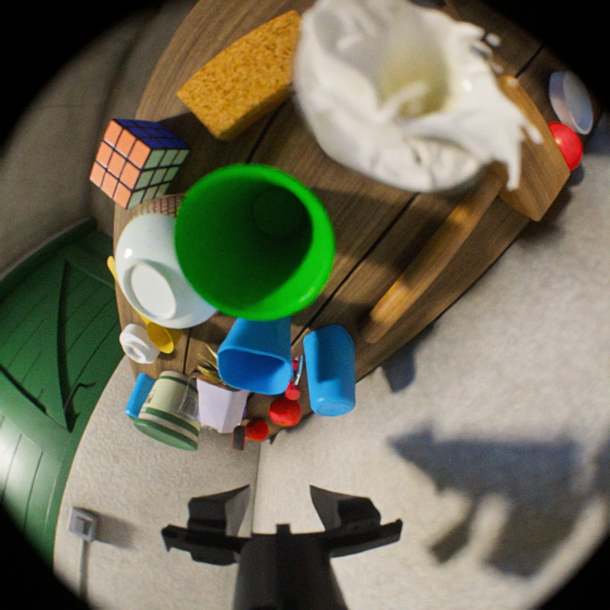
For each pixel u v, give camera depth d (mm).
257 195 150
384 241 190
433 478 169
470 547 85
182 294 157
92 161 503
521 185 88
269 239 176
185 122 103
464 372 201
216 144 124
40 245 397
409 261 204
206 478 478
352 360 252
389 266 209
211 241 115
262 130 121
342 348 243
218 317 257
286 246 167
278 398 369
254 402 418
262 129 120
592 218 70
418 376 261
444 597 58
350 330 272
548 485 64
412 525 151
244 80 73
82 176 497
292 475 411
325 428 394
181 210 76
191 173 138
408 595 84
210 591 208
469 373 194
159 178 117
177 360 324
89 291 610
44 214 357
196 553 65
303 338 282
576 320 93
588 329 79
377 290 230
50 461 191
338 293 234
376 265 209
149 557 201
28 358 271
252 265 147
